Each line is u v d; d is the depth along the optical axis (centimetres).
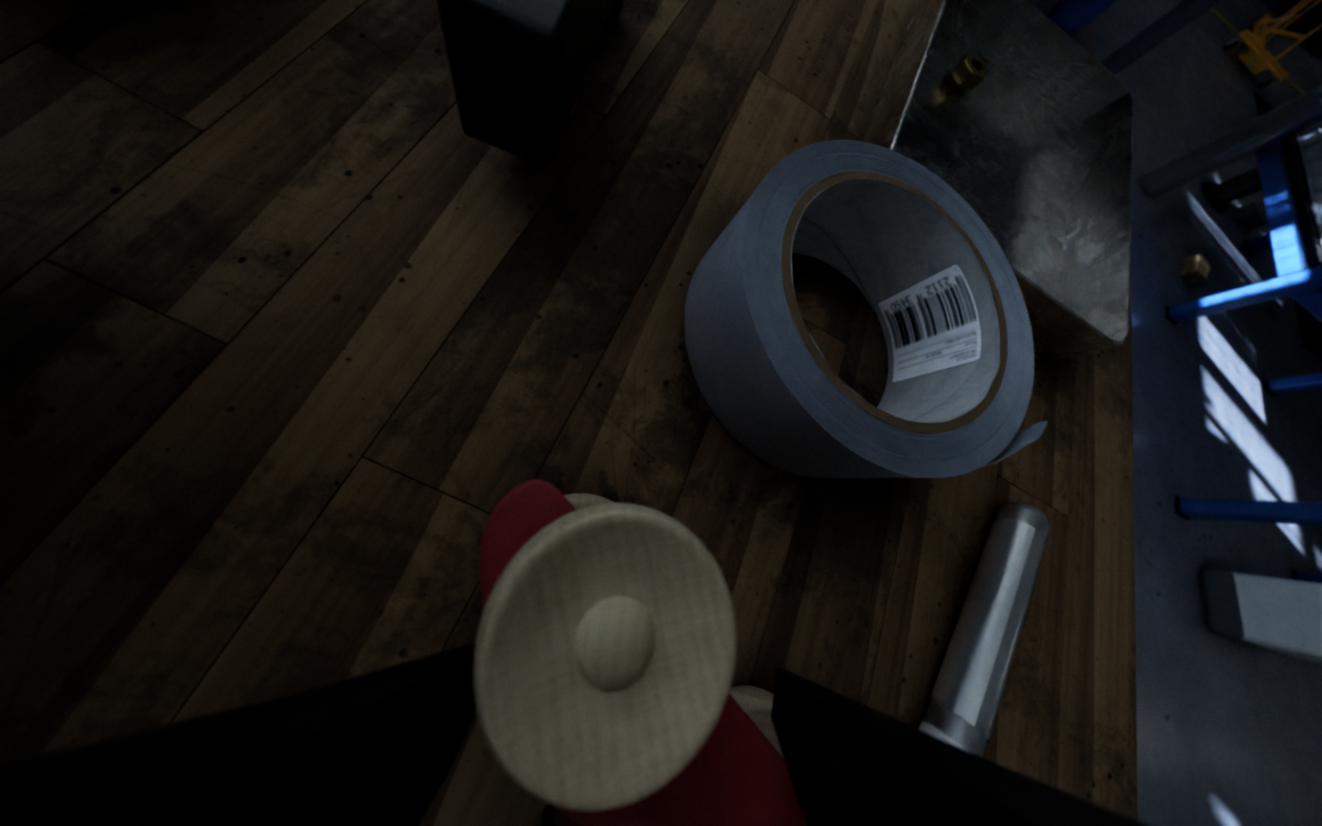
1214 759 132.3
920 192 13.7
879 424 10.8
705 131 17.5
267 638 9.5
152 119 11.4
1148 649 135.5
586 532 6.1
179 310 10.6
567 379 13.1
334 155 12.7
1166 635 139.6
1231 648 147.9
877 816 5.4
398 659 10.1
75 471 9.3
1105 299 19.6
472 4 8.5
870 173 13.2
